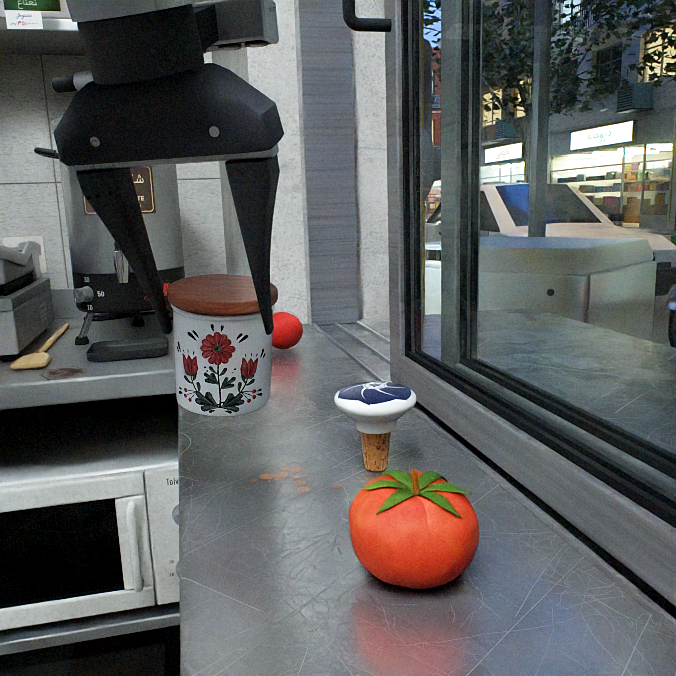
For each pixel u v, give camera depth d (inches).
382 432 15.83
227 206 55.06
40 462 44.14
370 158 36.37
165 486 42.38
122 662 57.58
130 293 46.20
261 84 34.29
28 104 56.15
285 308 36.89
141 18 12.33
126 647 59.54
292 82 34.63
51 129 56.91
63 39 50.90
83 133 14.30
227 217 56.04
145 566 43.11
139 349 44.63
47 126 56.81
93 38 12.63
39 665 58.68
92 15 12.26
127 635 61.23
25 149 56.75
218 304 16.08
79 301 45.68
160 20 12.50
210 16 15.42
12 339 42.17
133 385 38.87
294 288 36.79
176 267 48.57
